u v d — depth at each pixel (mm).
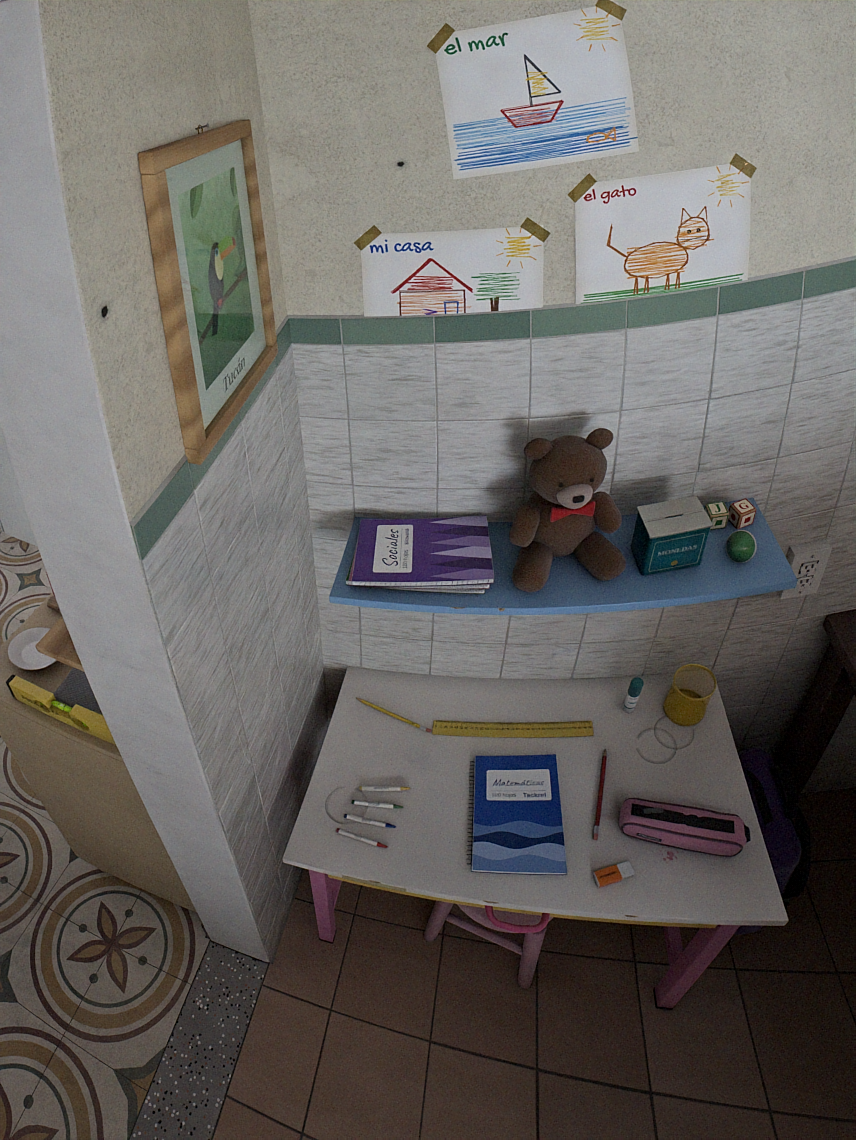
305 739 706
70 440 457
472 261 787
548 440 659
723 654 524
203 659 476
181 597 471
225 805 421
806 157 582
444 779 512
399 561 687
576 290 722
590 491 584
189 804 421
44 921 442
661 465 640
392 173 838
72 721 559
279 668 656
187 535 509
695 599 444
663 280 668
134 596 437
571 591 546
